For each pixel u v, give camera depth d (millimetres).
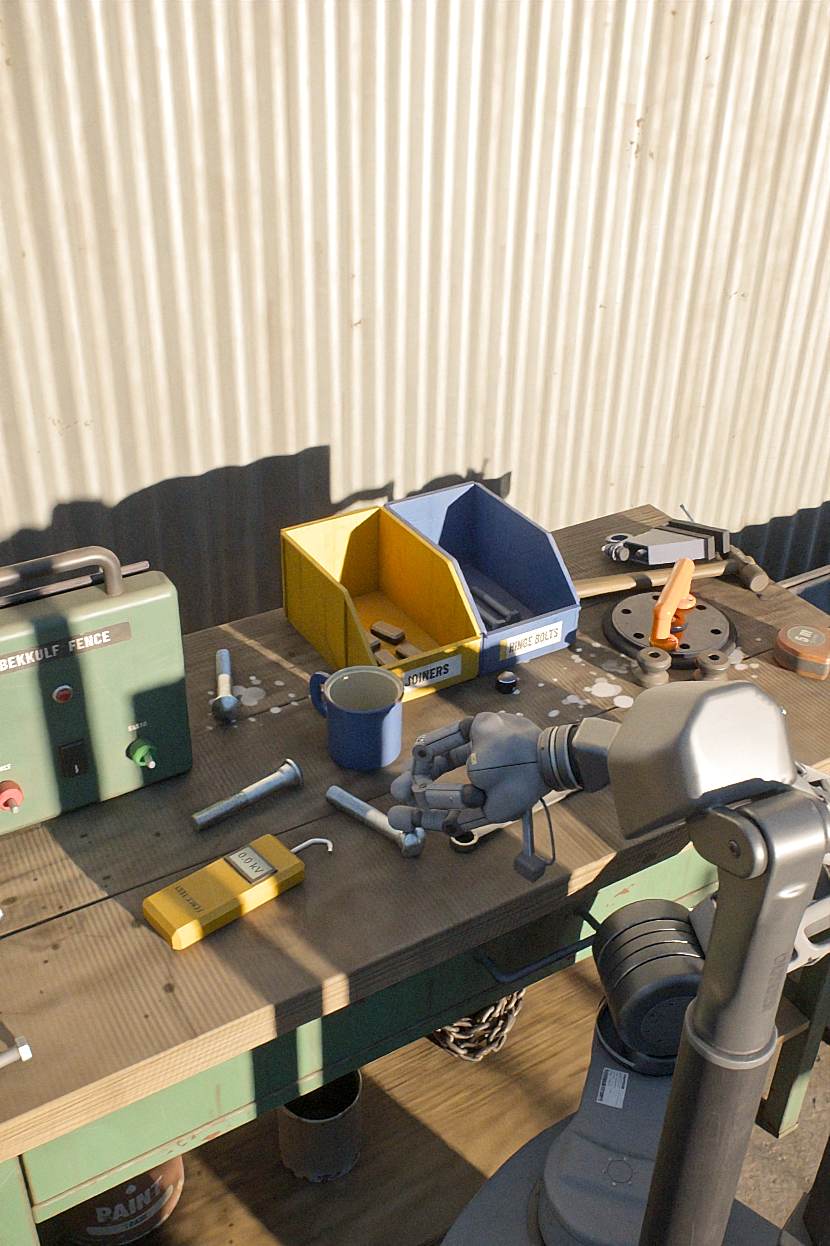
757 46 1936
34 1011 1070
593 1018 1798
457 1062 1728
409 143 1713
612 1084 1203
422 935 1154
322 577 1476
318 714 1443
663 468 2286
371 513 1605
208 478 1793
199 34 1495
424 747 1164
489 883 1214
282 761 1368
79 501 1705
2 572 1127
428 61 1659
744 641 1597
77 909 1176
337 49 1585
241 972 1112
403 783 1177
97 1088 1012
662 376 2186
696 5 1842
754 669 1542
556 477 2162
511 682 1477
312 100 1609
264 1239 1503
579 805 1316
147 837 1259
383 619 1613
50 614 1167
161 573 1240
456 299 1872
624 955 1181
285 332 1739
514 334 1966
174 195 1561
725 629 1589
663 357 2167
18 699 1182
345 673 1376
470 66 1697
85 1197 1131
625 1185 1109
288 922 1164
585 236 1938
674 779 642
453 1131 1635
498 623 1576
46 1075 1015
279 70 1556
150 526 1774
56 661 1184
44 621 1161
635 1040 1172
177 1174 1530
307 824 1281
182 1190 1555
